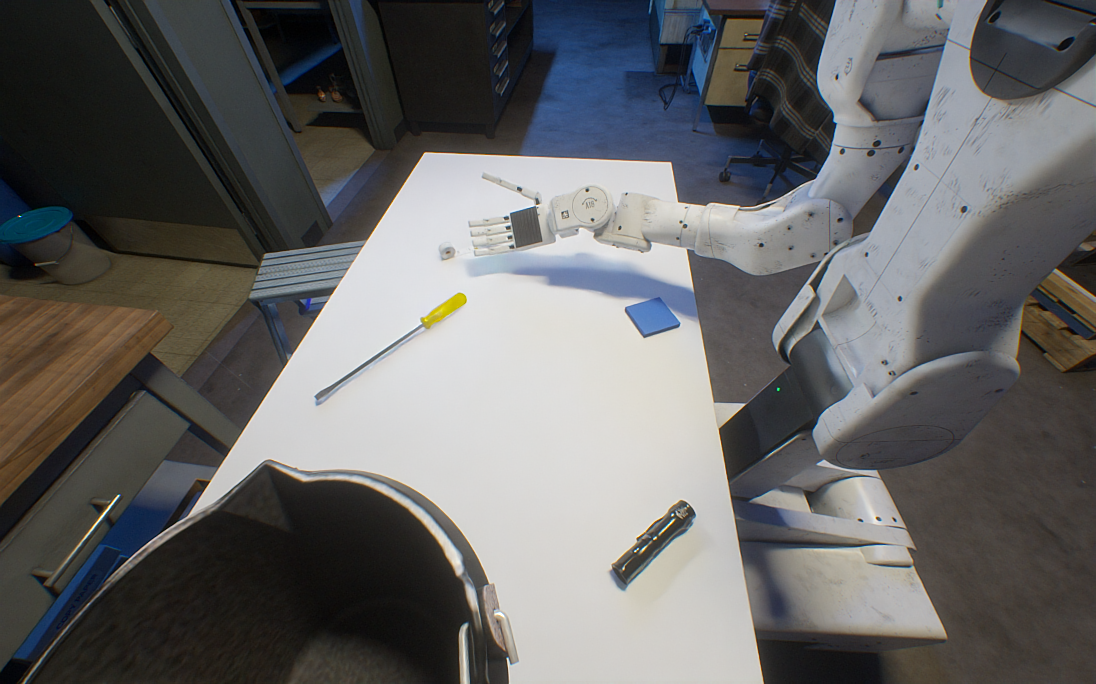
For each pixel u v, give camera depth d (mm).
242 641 391
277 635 423
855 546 903
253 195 1831
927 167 391
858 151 526
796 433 637
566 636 470
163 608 325
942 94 370
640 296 832
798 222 585
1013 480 1346
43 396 604
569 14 5489
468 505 568
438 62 2724
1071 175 294
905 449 533
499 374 712
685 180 2628
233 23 1634
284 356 1110
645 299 826
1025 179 306
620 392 683
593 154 2882
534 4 5907
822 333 604
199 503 577
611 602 491
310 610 446
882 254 457
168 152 1671
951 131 363
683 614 482
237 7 5188
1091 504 1293
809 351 610
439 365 727
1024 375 1612
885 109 492
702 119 3230
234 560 358
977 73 327
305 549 395
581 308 813
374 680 443
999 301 404
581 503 567
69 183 1900
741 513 817
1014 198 319
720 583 502
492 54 2754
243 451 627
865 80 470
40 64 1480
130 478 727
